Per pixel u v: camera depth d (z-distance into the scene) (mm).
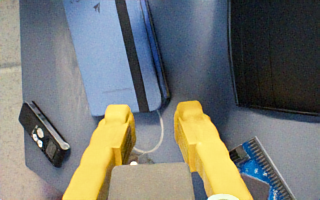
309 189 270
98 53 360
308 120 258
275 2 248
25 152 522
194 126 242
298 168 271
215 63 294
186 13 300
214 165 211
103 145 233
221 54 289
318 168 262
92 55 366
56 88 437
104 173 213
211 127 244
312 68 243
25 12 441
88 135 420
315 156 261
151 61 324
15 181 571
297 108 256
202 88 308
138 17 320
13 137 543
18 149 557
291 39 247
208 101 307
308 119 258
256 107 277
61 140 446
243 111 289
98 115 382
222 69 292
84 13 359
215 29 287
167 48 321
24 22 447
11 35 489
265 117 278
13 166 560
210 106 307
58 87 434
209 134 238
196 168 234
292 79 253
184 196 140
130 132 254
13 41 494
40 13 423
